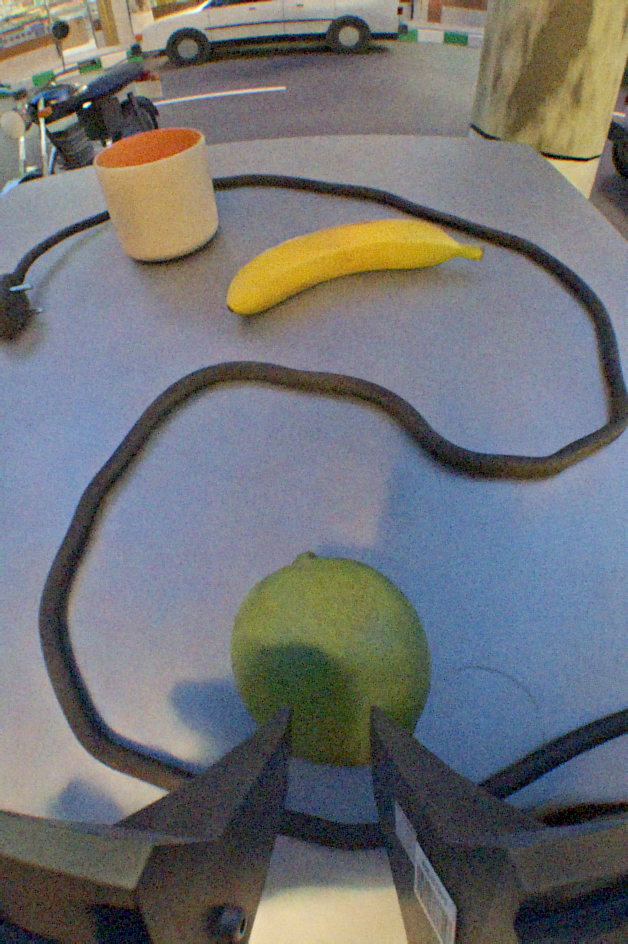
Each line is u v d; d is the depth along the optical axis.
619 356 0.249
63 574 0.189
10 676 0.171
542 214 0.358
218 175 0.407
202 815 0.061
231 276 0.308
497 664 0.171
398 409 0.230
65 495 0.219
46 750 0.155
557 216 0.357
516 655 0.172
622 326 0.276
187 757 0.156
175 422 0.240
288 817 0.138
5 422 0.247
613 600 0.181
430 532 0.203
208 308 0.289
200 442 0.233
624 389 0.233
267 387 0.250
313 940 0.119
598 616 0.178
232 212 0.361
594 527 0.200
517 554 0.195
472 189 0.380
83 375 0.263
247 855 0.067
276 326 0.277
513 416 0.236
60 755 0.155
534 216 0.355
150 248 0.304
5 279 0.271
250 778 0.074
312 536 0.204
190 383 0.244
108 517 0.212
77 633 0.182
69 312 0.298
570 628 0.176
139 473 0.224
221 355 0.265
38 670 0.173
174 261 0.323
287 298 0.291
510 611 0.182
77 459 0.230
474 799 0.064
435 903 0.053
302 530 0.206
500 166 0.415
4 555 0.202
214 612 0.187
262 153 0.435
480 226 0.325
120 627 0.184
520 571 0.191
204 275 0.310
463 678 0.169
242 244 0.330
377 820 0.143
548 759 0.142
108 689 0.170
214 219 0.319
